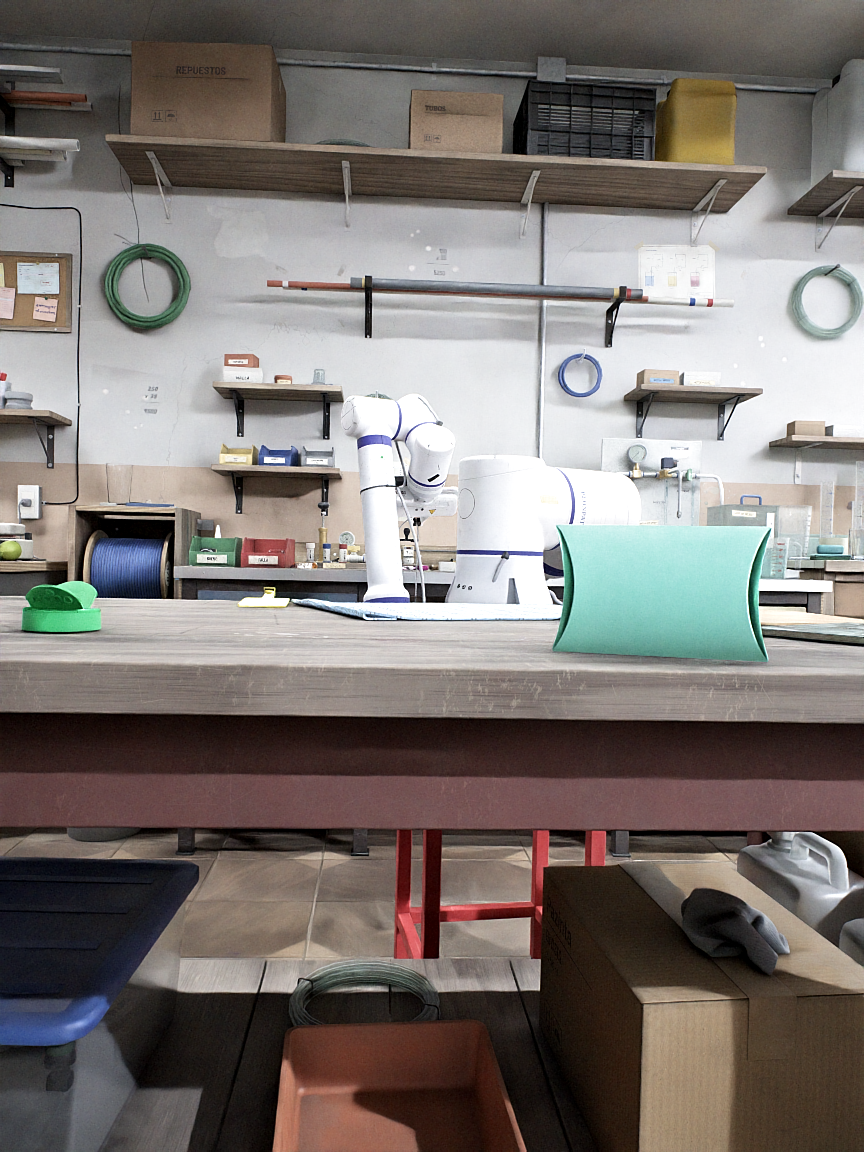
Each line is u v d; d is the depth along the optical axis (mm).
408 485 2197
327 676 564
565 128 2729
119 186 2939
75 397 2948
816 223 3071
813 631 848
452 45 2915
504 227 3014
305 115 2967
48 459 2927
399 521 3020
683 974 856
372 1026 1012
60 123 2923
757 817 631
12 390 2936
